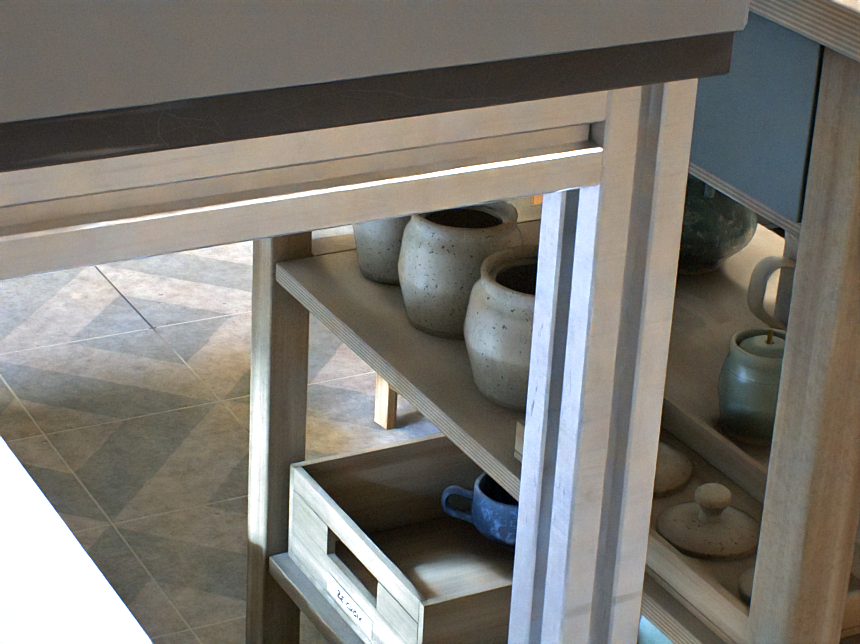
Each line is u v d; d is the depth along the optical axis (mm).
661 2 922
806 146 1138
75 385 2539
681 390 1632
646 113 977
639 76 940
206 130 846
